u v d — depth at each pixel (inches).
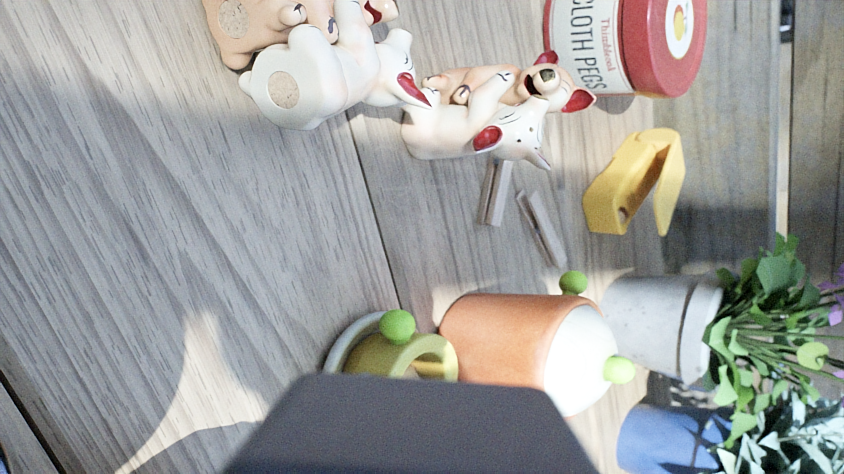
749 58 24.88
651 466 23.44
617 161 20.56
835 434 19.82
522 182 17.02
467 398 3.11
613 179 19.85
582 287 14.60
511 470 2.26
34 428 8.93
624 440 24.17
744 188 27.36
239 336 10.90
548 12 16.62
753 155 26.52
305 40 8.90
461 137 12.73
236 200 10.52
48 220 8.42
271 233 11.12
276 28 9.12
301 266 11.72
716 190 28.03
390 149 13.09
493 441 2.54
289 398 2.97
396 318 11.79
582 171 19.49
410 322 11.86
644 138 21.17
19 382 8.49
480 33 14.85
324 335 12.36
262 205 10.91
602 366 13.49
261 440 2.42
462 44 14.40
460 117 12.76
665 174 19.32
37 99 8.14
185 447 10.38
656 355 20.33
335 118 11.88
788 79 169.78
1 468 4.71
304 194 11.56
